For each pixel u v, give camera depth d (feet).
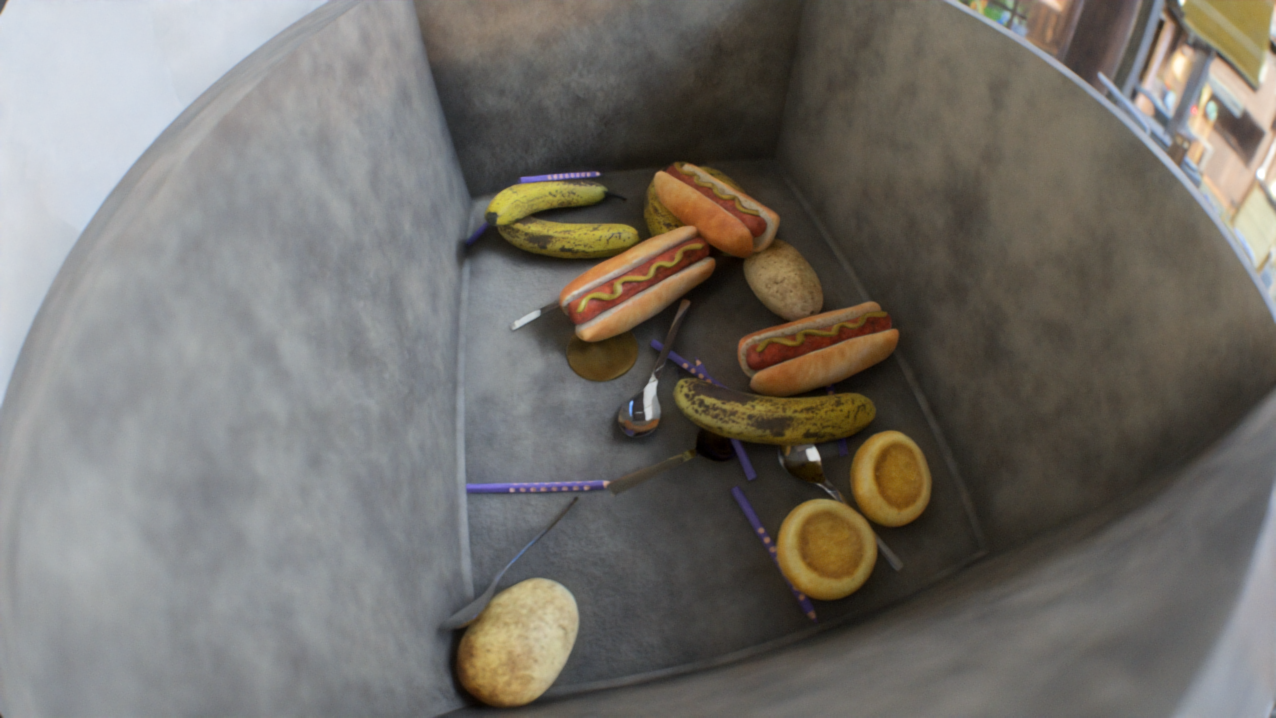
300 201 0.564
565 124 1.634
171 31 0.411
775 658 0.763
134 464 0.213
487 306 1.474
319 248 0.625
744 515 1.095
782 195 1.812
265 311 0.469
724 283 1.522
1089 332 0.636
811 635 0.908
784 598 0.975
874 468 1.019
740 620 0.950
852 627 0.821
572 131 1.667
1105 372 0.602
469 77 1.367
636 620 0.955
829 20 1.231
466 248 1.626
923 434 1.203
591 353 1.364
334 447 0.600
